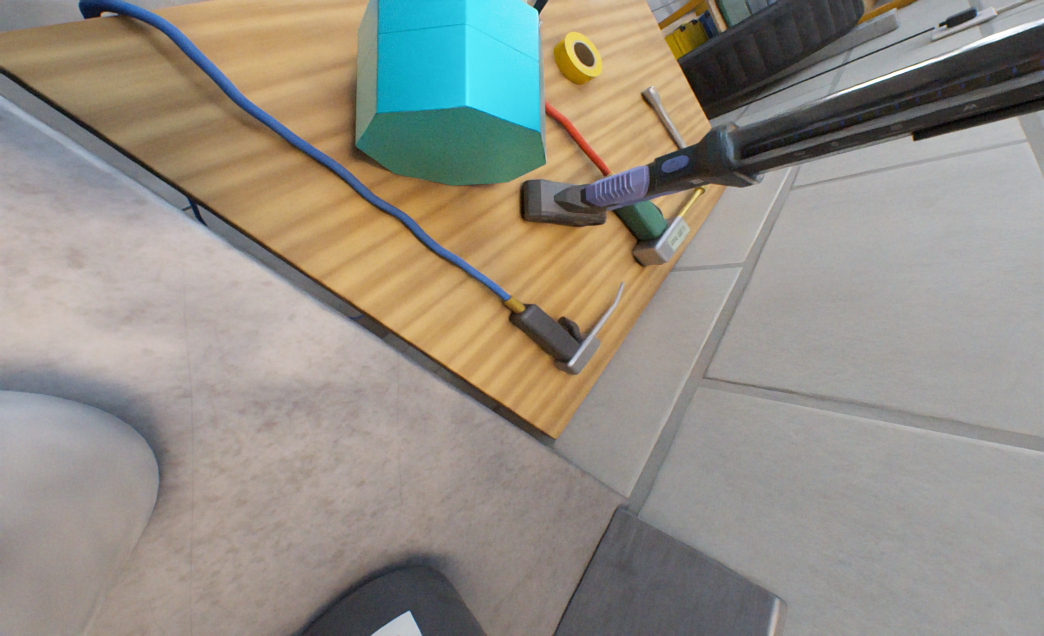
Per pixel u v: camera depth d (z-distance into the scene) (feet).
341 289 0.803
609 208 1.100
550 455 0.719
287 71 0.774
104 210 0.375
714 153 0.744
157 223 0.399
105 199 0.376
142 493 0.317
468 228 1.021
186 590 0.389
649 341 1.349
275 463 0.446
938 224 1.115
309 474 0.466
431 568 0.529
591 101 1.419
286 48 0.777
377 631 0.412
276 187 0.744
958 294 0.896
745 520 0.728
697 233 1.881
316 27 0.818
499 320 1.059
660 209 1.523
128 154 0.621
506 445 0.657
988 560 0.534
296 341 0.470
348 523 0.489
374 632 0.413
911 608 0.533
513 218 1.125
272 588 0.433
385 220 0.877
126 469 0.306
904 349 0.851
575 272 1.278
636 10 1.690
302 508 0.459
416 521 0.546
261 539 0.431
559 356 1.121
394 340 3.070
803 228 1.451
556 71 1.307
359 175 0.848
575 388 1.229
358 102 0.728
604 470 0.990
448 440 0.588
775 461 0.790
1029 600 0.489
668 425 1.009
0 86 2.117
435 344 0.929
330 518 0.477
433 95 0.599
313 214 0.782
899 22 3.367
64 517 0.222
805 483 0.729
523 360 1.101
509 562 0.640
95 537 0.237
